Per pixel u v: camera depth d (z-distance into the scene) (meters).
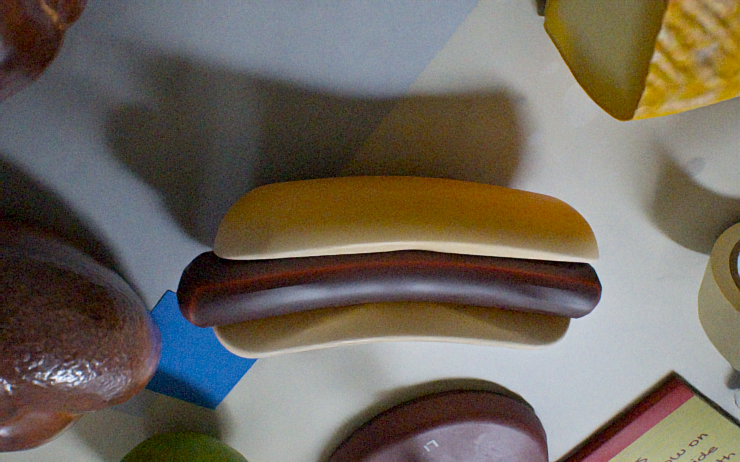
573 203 0.321
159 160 0.263
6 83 0.203
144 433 0.335
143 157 0.261
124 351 0.255
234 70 0.251
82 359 0.241
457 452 0.367
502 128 0.291
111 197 0.266
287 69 0.255
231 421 0.344
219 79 0.252
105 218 0.270
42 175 0.255
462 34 0.265
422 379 0.359
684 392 0.405
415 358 0.350
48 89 0.240
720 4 0.205
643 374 0.398
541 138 0.297
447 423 0.357
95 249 0.276
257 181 0.277
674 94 0.218
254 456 0.361
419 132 0.283
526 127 0.293
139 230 0.276
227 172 0.272
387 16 0.253
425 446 0.360
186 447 0.309
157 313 0.298
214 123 0.260
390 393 0.359
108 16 0.232
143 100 0.249
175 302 0.297
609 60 0.230
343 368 0.342
